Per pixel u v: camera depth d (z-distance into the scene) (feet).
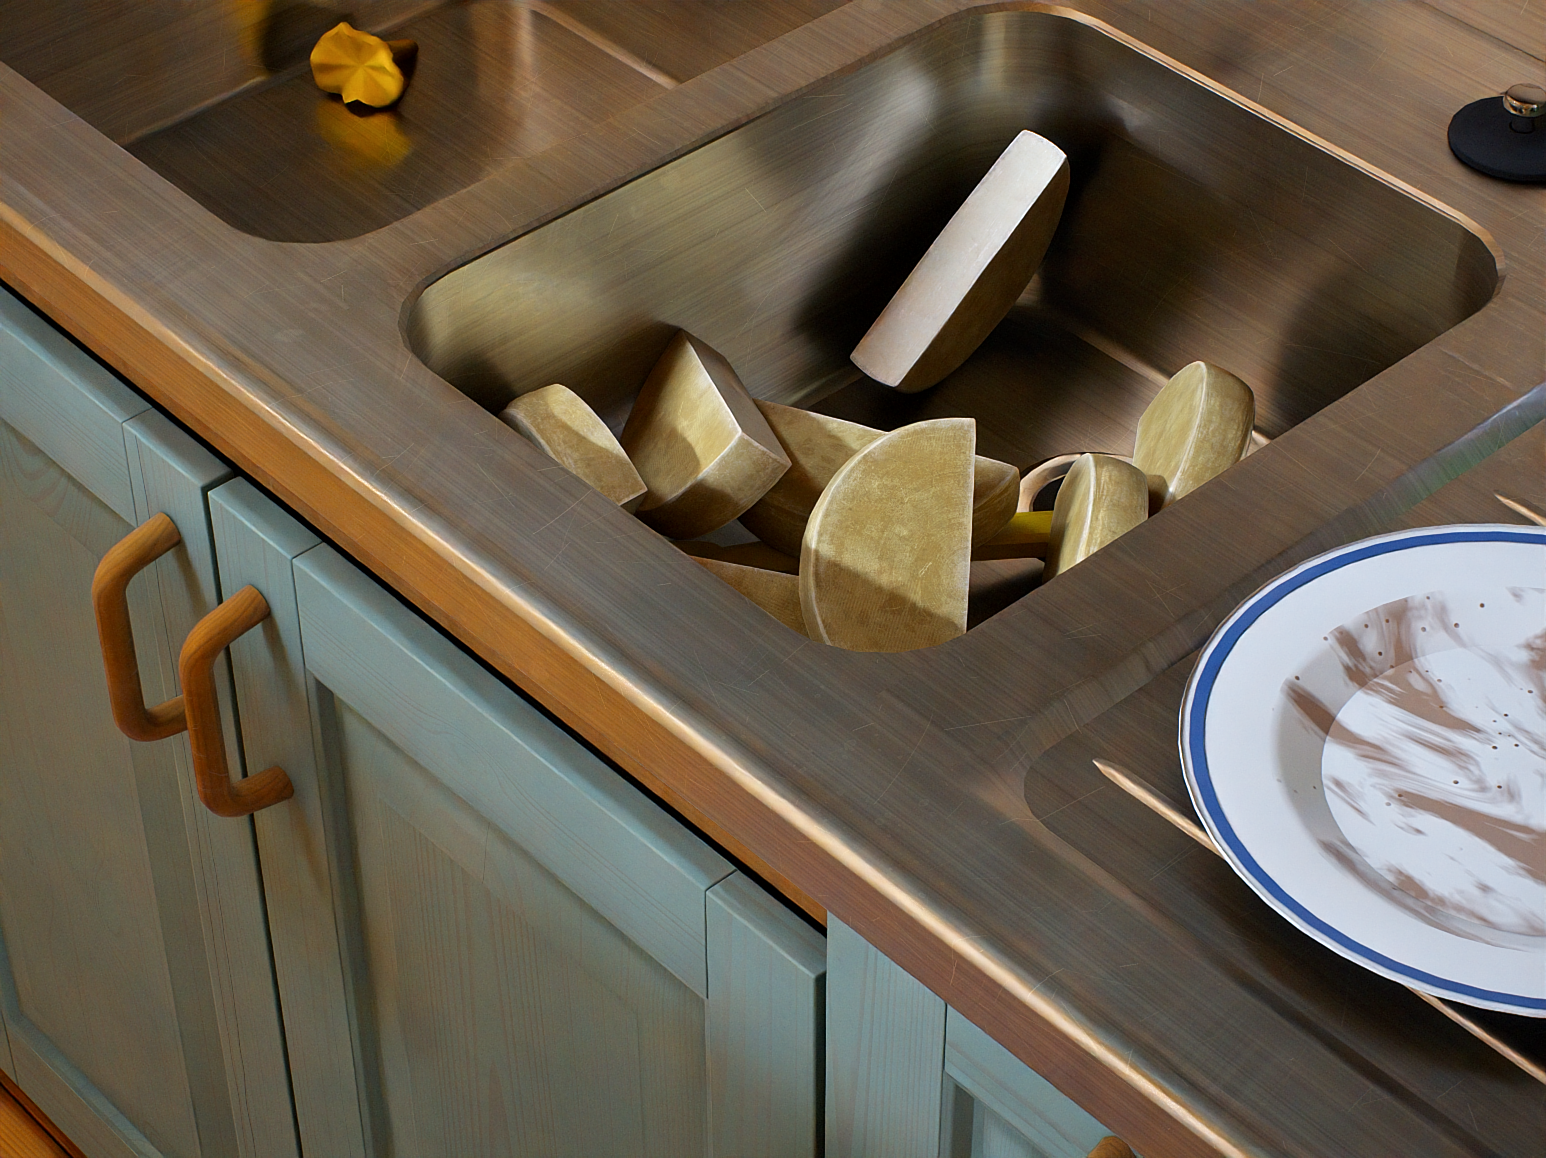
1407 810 3.917
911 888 3.823
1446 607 4.141
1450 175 4.906
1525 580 4.161
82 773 5.839
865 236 5.324
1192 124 5.158
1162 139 5.219
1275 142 5.042
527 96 6.062
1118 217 5.361
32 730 5.934
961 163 5.400
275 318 4.657
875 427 5.333
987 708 4.055
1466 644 4.129
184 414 4.993
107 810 5.827
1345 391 5.134
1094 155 5.347
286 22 6.078
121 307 4.688
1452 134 4.958
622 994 4.629
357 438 4.455
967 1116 4.093
